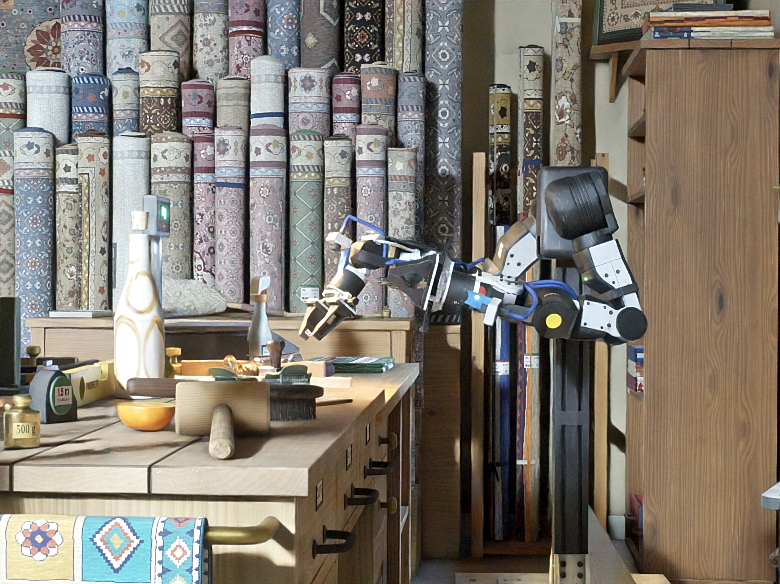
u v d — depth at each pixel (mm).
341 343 5373
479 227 6198
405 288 2786
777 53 5307
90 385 2455
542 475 6659
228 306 5666
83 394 2416
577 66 6437
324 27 6196
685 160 5327
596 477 6178
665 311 5335
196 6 6302
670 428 5336
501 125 6479
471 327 6673
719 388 5326
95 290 5872
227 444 1727
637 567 5544
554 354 3006
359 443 2483
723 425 5326
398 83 6070
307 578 1803
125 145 5892
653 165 5334
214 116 6279
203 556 1631
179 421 1953
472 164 6668
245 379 2651
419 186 6061
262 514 1687
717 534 5330
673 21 5388
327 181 5828
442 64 6219
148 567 1601
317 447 1860
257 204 5839
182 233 5871
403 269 2775
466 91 6667
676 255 5331
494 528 6342
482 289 3138
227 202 5839
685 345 5332
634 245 6054
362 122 6029
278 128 5838
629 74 6018
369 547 2794
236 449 1835
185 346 4013
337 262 5815
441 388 6168
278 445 1879
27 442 1827
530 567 6001
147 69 6049
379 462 2682
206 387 1966
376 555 3076
